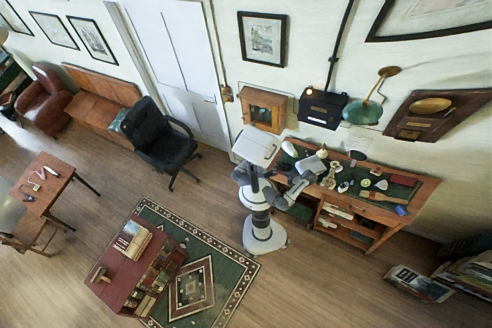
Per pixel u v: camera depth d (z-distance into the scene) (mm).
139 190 3942
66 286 3670
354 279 2657
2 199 4070
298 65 1885
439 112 1670
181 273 3226
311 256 2855
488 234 2284
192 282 3140
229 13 1874
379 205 2048
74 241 3940
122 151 4383
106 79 3737
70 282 3676
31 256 4083
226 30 2004
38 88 5023
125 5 2549
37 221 3729
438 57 1500
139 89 3553
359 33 1533
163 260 2868
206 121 3405
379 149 2075
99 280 2675
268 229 2648
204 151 3856
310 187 2271
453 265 2359
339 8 1491
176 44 2594
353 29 1532
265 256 3005
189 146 3324
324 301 2656
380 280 2603
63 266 3821
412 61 1540
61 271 3797
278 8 1652
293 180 2134
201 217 3445
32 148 5175
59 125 4882
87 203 4161
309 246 2901
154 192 3840
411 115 1702
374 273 2634
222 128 3291
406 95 1679
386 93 1715
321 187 2237
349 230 2750
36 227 3688
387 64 1590
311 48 1732
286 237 2791
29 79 5649
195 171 3764
